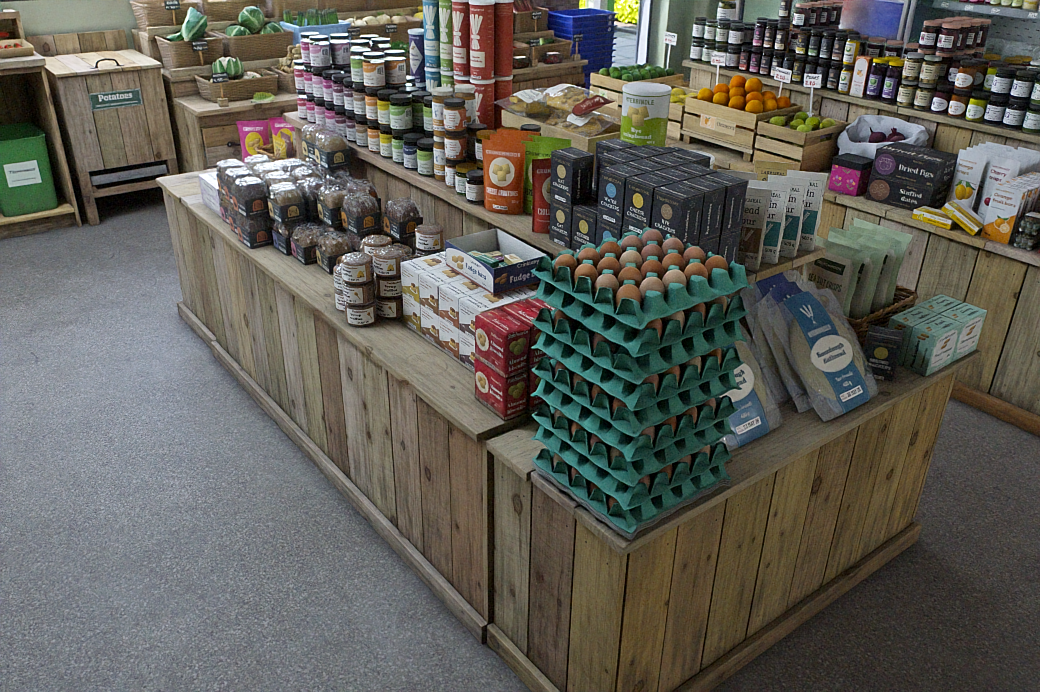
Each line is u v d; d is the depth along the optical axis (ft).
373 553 8.374
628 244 5.580
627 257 5.355
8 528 8.600
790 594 7.448
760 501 6.461
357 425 8.478
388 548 8.440
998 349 10.562
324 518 8.816
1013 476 9.644
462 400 6.834
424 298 7.590
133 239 15.360
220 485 9.259
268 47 16.752
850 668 7.248
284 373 9.787
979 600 7.963
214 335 11.811
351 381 8.287
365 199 8.915
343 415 8.697
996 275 10.333
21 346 11.866
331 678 7.067
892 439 7.503
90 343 11.974
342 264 7.664
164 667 7.135
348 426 8.677
